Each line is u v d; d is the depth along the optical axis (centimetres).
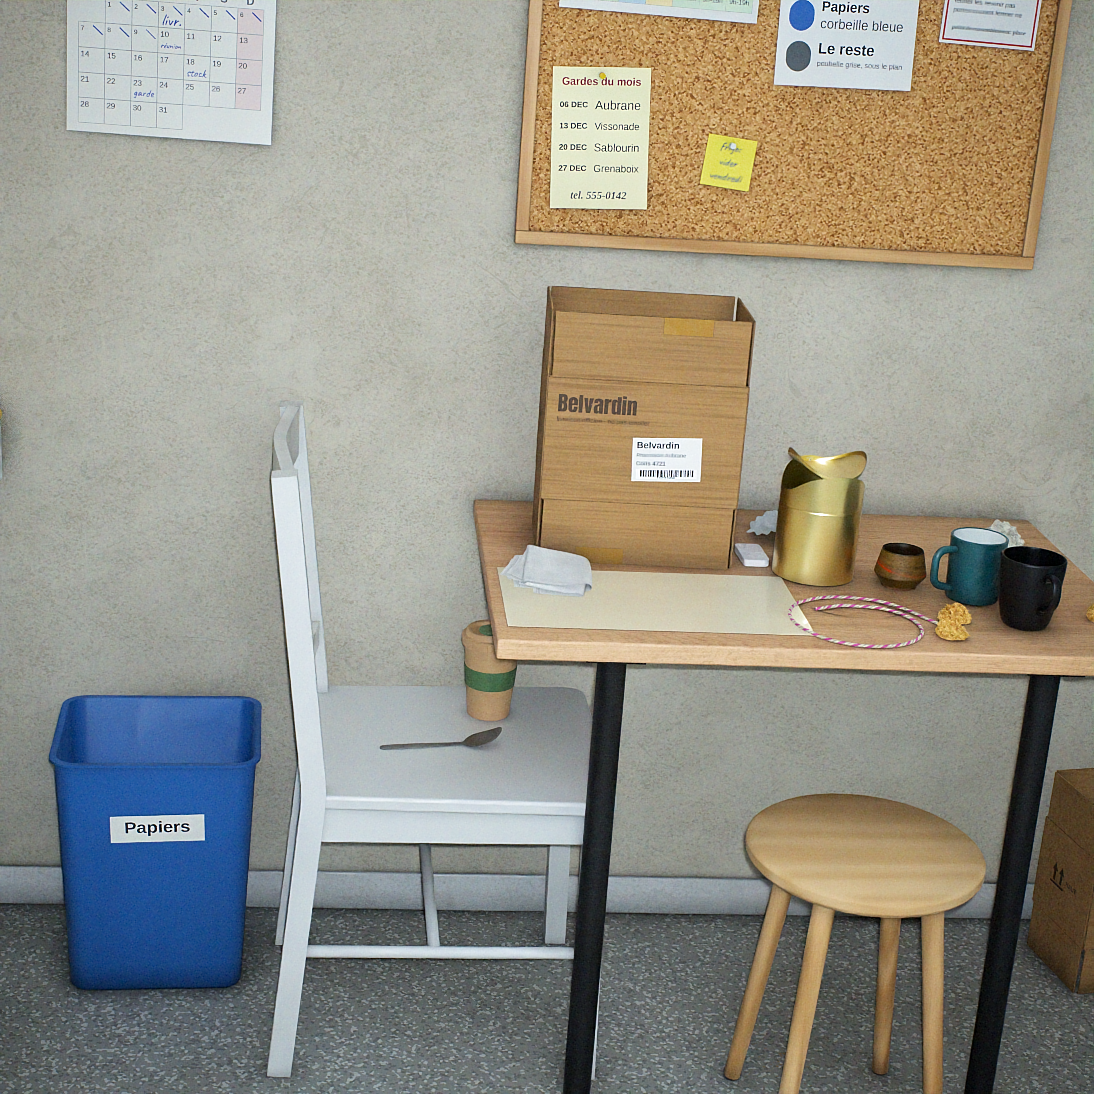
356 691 298.6
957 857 258.9
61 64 276.3
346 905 323.4
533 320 294.4
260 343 292.0
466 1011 296.1
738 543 285.9
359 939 314.5
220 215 285.2
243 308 290.0
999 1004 272.4
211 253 286.9
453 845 322.5
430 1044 286.8
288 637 254.5
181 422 294.9
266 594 305.2
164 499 298.6
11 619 302.9
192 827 286.3
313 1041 285.5
